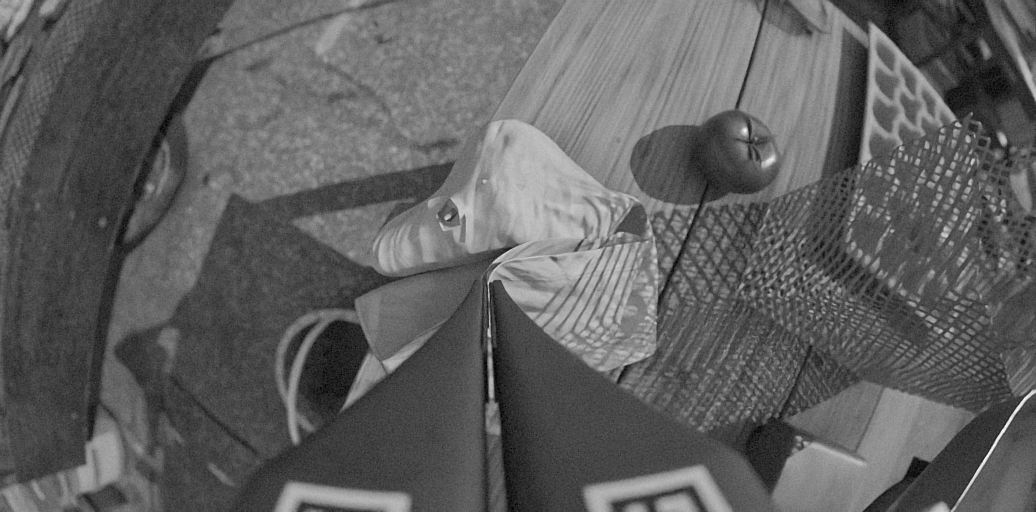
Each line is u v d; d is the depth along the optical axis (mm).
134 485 958
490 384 266
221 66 1134
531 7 1195
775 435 242
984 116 933
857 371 281
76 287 559
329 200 1115
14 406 303
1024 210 1330
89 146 502
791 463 217
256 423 1042
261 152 1116
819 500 211
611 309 241
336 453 51
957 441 85
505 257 169
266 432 1042
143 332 1036
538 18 1193
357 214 1116
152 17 521
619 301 241
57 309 494
